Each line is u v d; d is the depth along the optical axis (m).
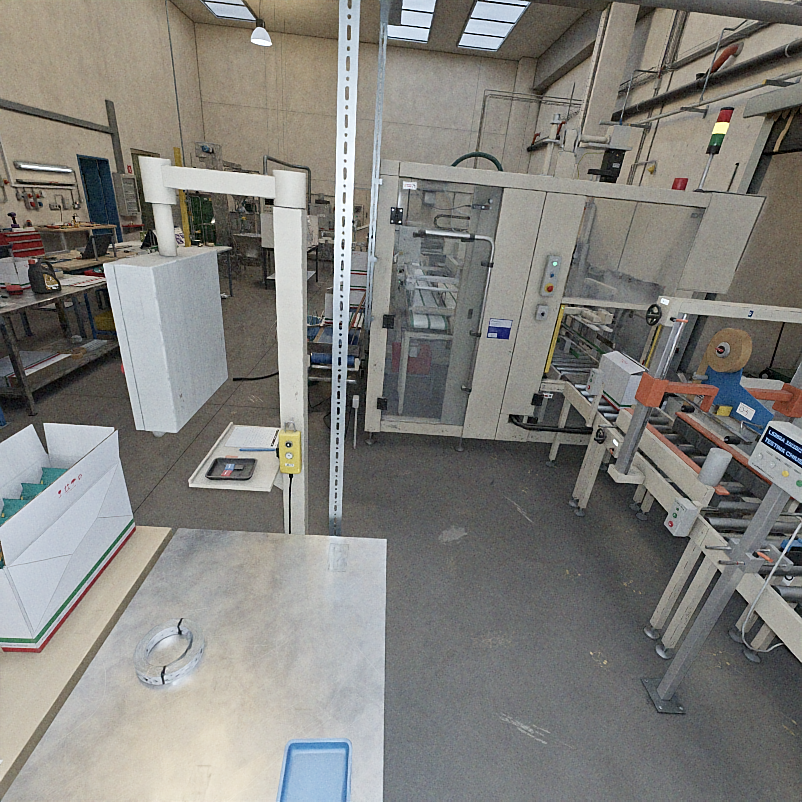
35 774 0.753
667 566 2.543
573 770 1.559
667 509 2.016
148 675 0.893
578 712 1.744
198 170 1.141
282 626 1.051
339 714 0.884
